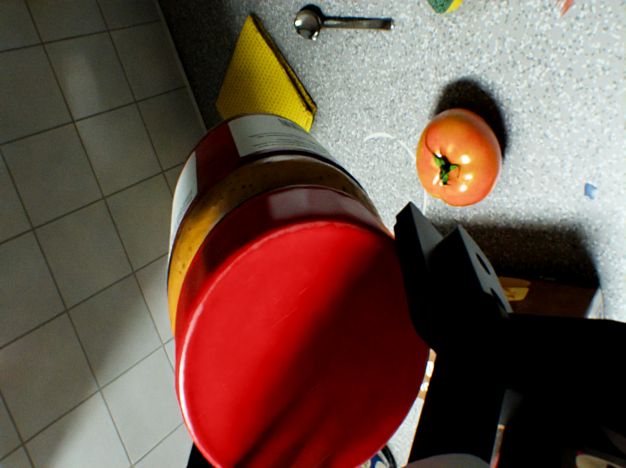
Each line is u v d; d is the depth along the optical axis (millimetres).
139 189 696
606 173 375
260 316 112
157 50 752
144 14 748
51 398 580
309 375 121
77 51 671
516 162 425
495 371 74
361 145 552
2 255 572
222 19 661
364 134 543
